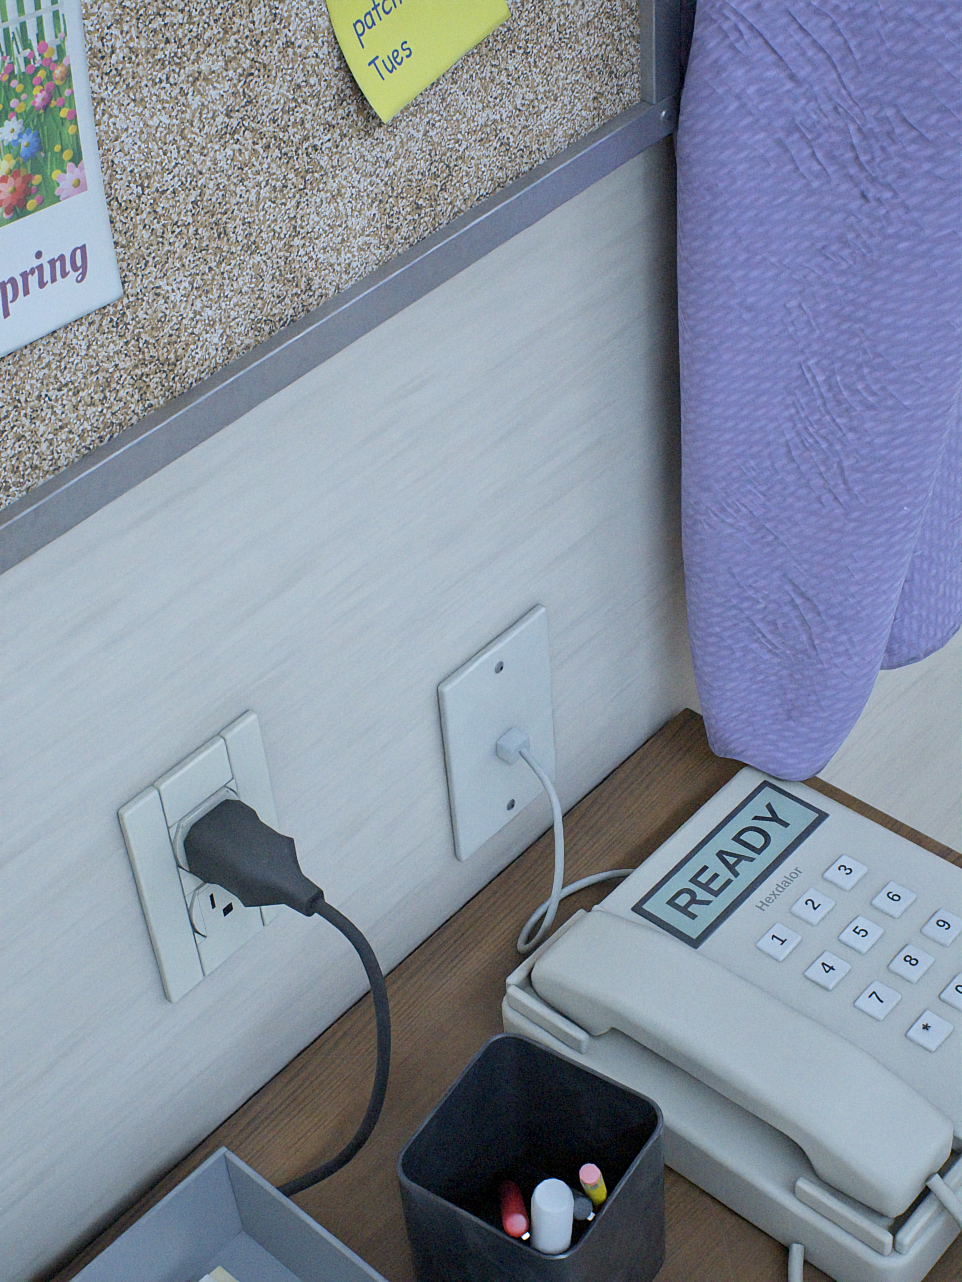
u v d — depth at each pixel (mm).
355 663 863
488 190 783
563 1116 844
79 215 634
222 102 662
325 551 816
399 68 707
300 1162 906
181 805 805
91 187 634
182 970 851
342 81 699
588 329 891
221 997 890
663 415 968
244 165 681
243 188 685
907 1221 812
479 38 731
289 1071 942
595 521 961
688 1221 872
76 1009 816
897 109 798
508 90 768
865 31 786
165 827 803
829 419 891
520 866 1025
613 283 891
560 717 1013
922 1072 874
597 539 969
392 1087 932
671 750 1077
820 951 925
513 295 840
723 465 919
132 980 836
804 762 992
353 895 936
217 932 858
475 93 754
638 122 826
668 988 866
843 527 919
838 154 819
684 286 879
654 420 964
